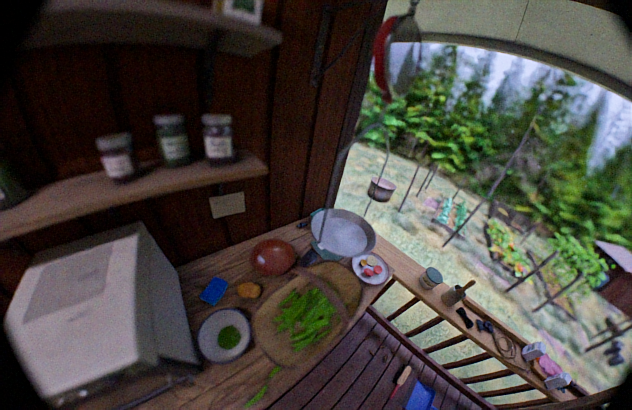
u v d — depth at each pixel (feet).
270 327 1.338
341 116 2.522
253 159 1.503
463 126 40.356
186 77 0.957
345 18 1.503
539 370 0.997
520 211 27.928
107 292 0.531
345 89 2.244
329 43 1.632
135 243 0.874
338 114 2.452
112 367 0.291
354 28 1.670
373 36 1.931
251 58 1.222
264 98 1.559
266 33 0.730
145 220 1.235
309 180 2.850
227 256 2.100
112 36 0.374
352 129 2.899
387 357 3.238
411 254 11.020
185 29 0.542
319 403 2.227
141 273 0.790
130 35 0.437
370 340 3.606
